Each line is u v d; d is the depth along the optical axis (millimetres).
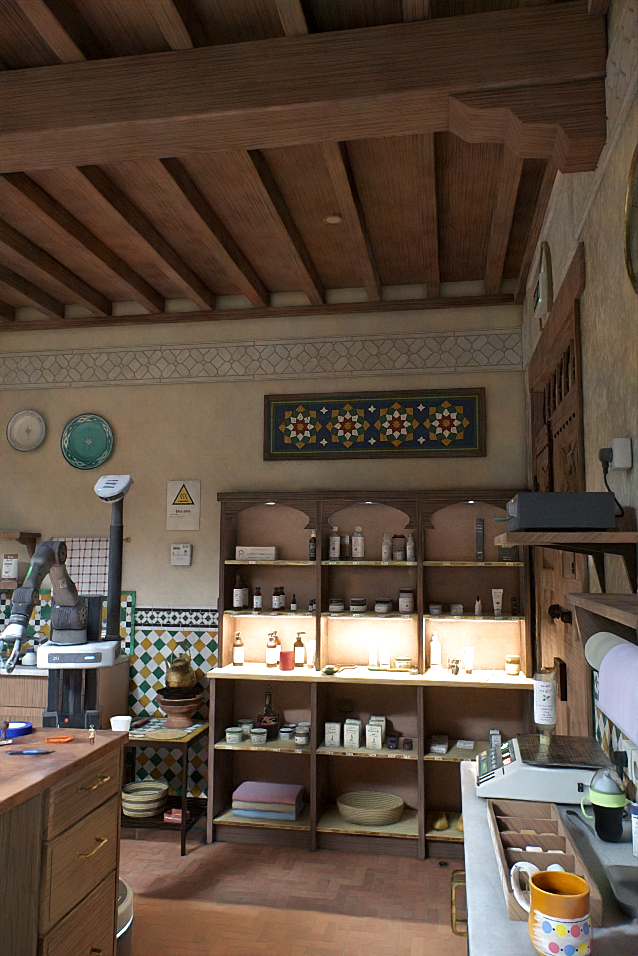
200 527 4345
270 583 4220
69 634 2690
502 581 3994
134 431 4484
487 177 3063
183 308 4512
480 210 3355
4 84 2228
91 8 2127
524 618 3735
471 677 3712
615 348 1888
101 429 4504
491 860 1437
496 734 3775
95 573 4367
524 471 4049
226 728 4035
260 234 3617
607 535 1673
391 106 2049
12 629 2255
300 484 4265
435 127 2148
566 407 2648
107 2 2104
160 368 4484
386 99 2018
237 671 3865
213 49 2116
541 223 3134
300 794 3924
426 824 3733
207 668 4248
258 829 3774
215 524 4331
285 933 2887
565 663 2760
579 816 1658
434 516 4095
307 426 4282
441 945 2802
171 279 3938
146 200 3276
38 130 2191
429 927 2937
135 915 3025
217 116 2101
